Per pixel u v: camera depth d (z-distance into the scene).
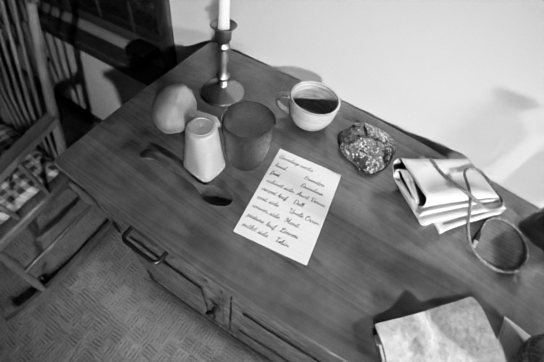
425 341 0.392
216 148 0.484
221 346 1.122
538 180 0.567
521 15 0.407
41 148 1.024
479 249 0.510
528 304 0.460
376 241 0.497
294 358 0.690
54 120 0.797
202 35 0.796
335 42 0.616
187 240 0.461
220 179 0.529
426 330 0.399
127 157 0.531
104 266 1.231
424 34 0.509
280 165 0.561
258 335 0.709
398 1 0.494
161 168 0.527
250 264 0.452
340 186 0.551
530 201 0.608
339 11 0.564
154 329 1.123
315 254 0.473
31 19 0.613
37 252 1.217
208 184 0.521
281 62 0.728
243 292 0.427
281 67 0.739
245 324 0.687
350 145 0.580
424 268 0.479
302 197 0.528
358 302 0.437
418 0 0.475
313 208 0.518
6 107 0.984
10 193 0.873
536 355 0.357
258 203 0.511
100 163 0.517
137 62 1.045
